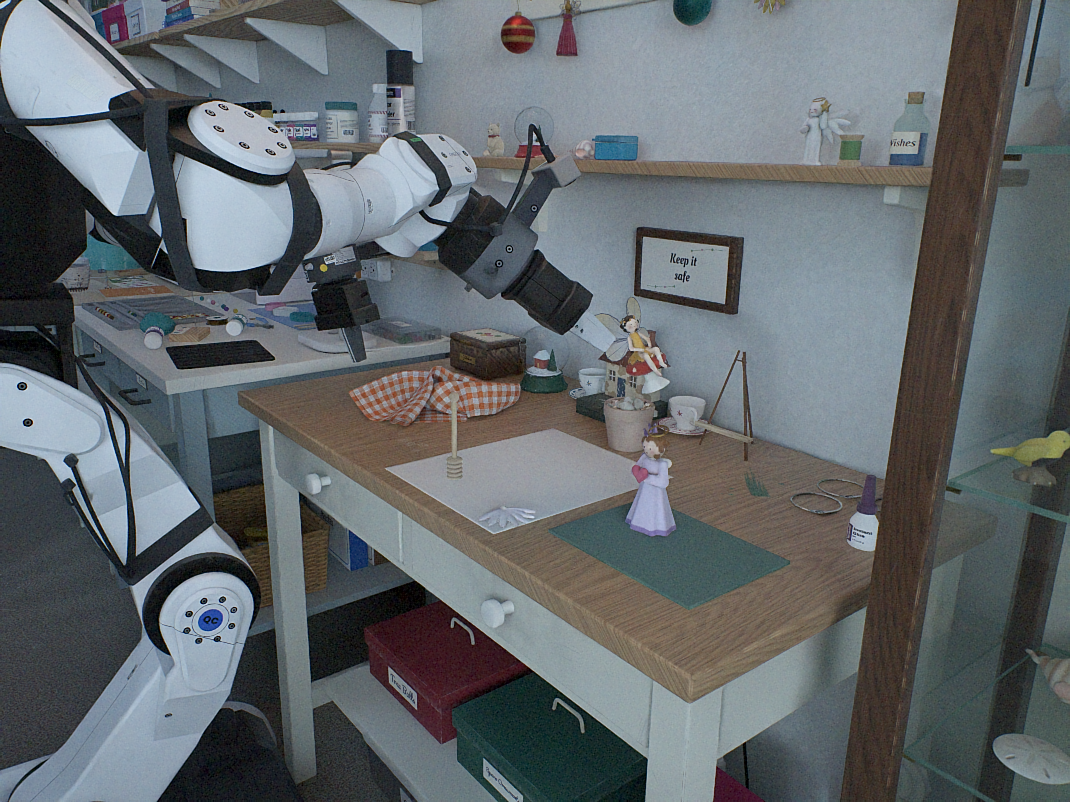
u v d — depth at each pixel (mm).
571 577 812
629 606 762
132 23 2596
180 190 622
